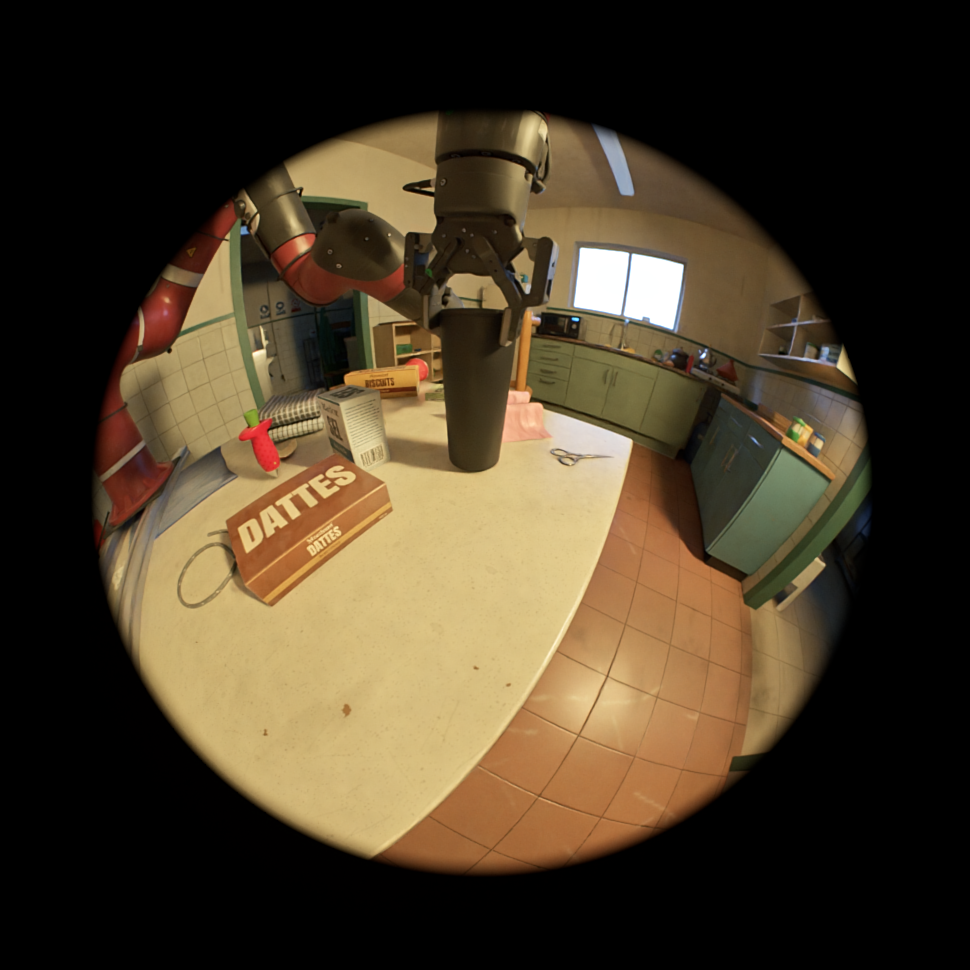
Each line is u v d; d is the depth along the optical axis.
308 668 0.115
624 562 1.065
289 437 0.373
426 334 1.743
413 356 1.959
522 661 0.139
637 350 2.059
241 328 0.766
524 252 2.037
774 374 0.858
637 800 0.239
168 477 0.220
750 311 0.991
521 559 0.209
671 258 1.267
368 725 0.095
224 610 0.126
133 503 0.136
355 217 0.119
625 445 0.413
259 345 2.540
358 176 0.577
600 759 0.405
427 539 0.222
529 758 0.441
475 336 0.196
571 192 1.077
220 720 0.055
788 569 0.533
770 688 0.354
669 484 1.648
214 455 0.342
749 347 1.206
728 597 0.822
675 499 1.492
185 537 0.172
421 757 0.083
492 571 0.198
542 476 0.312
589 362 2.039
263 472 0.296
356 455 0.276
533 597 0.179
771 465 0.586
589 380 2.142
